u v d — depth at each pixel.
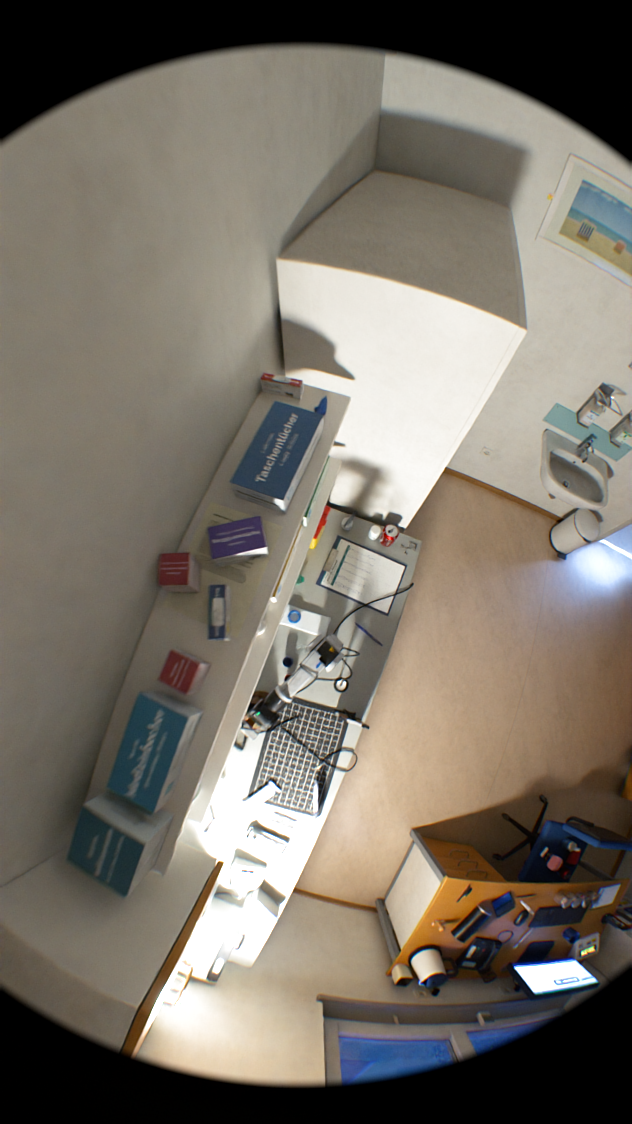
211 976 0.810
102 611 0.525
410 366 0.735
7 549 0.305
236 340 0.618
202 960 0.861
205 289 0.451
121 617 0.588
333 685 1.235
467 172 0.717
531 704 2.113
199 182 0.299
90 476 0.403
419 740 2.090
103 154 0.165
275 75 0.223
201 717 0.633
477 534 2.458
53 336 0.258
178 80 0.142
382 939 1.400
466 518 2.493
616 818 1.774
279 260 0.572
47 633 0.404
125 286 0.310
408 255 0.577
